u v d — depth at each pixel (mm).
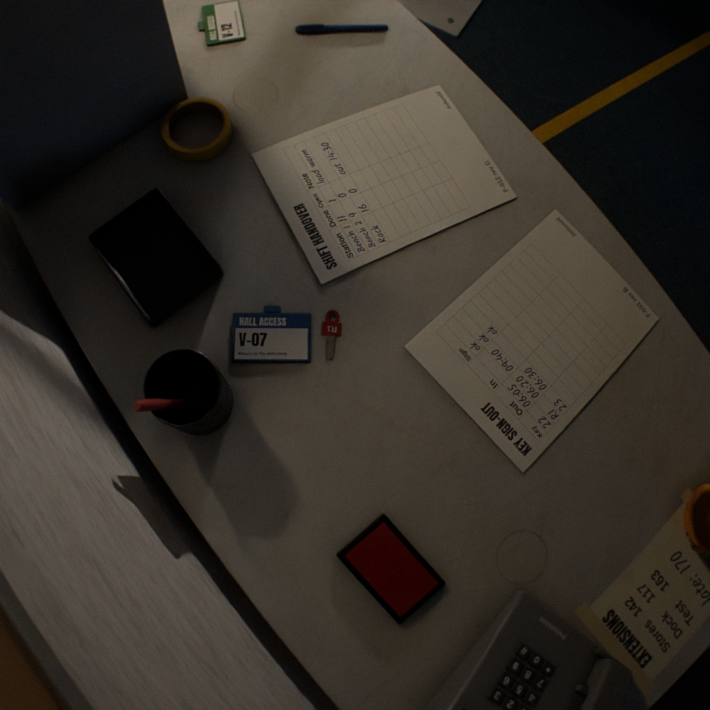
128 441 696
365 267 713
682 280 1578
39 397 470
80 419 554
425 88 787
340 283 706
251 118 751
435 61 801
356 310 699
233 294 691
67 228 693
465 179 752
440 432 674
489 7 1764
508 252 732
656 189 1646
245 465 646
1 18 439
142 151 726
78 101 603
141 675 301
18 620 199
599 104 1703
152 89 674
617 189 1628
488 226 742
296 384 673
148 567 454
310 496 645
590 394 698
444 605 628
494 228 742
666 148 1691
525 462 671
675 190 1654
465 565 641
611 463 683
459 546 645
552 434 682
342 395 674
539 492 667
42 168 656
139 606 377
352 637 611
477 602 632
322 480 650
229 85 761
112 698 253
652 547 662
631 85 1742
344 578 627
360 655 607
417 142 759
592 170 1635
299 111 759
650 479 682
